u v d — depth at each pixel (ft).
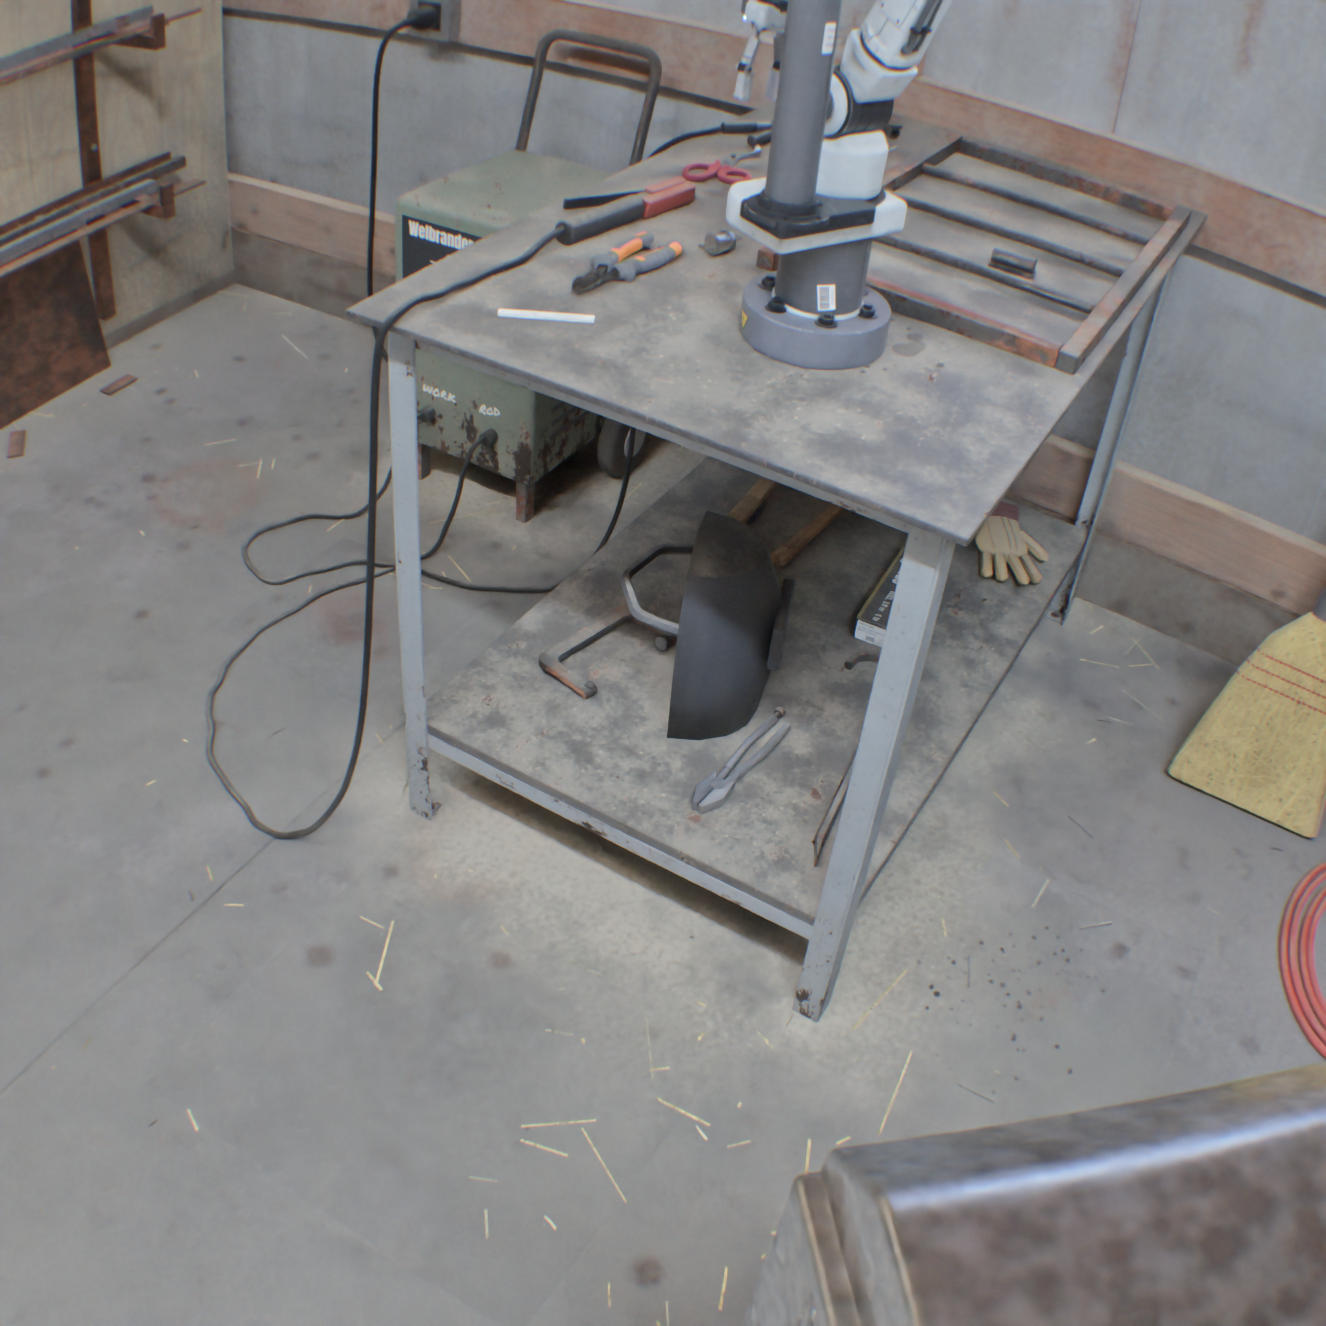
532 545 8.662
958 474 4.449
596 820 6.154
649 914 6.525
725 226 5.866
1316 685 6.915
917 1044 6.069
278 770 7.012
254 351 10.341
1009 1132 2.363
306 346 10.444
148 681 7.427
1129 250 6.211
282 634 7.824
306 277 10.771
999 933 6.596
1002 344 5.176
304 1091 5.604
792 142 4.227
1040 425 4.761
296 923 6.282
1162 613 8.471
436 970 6.164
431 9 8.469
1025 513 8.245
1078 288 5.759
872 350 4.938
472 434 8.539
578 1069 5.835
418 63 9.171
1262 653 7.020
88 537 8.384
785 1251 2.478
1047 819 7.214
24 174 8.685
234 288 11.181
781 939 6.475
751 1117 5.721
